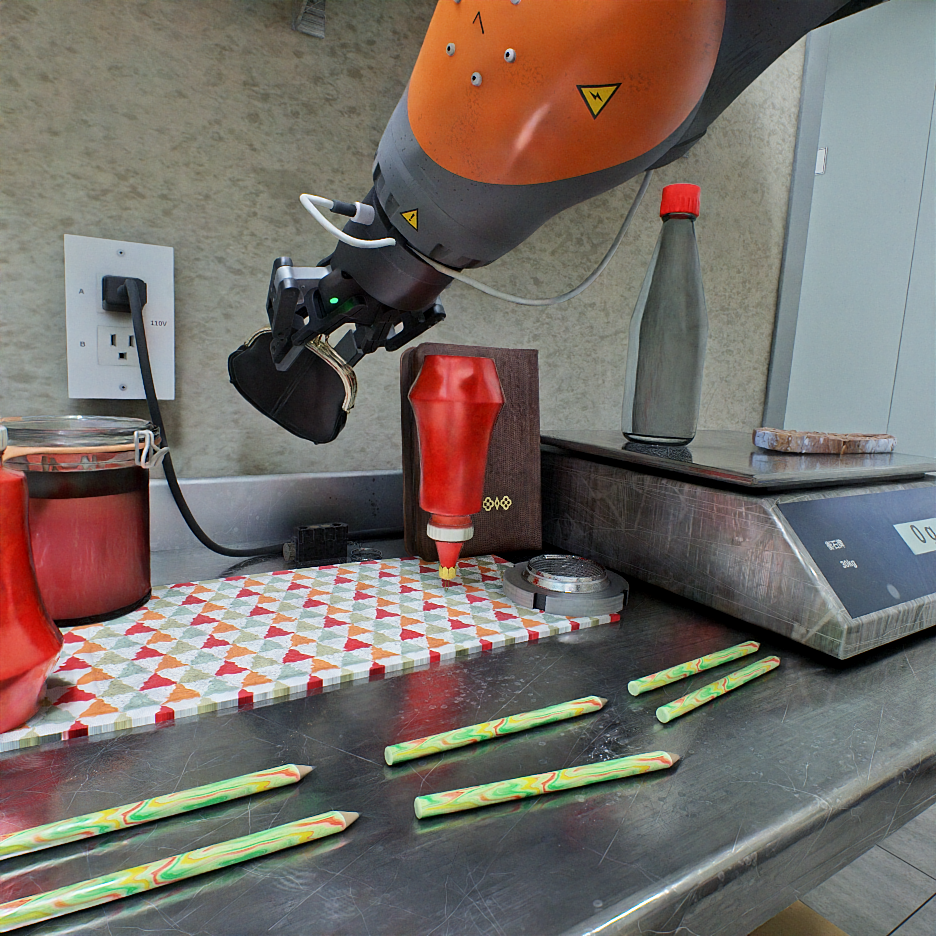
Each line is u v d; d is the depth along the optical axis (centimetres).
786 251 98.3
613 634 44.0
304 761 28.2
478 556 58.7
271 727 30.6
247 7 54.9
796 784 28.4
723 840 24.7
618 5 25.1
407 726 31.4
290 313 44.3
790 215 97.5
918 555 48.6
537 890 21.8
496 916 20.7
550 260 76.1
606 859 23.4
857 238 176.8
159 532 56.0
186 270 55.8
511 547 60.2
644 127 30.1
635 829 25.1
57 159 49.7
